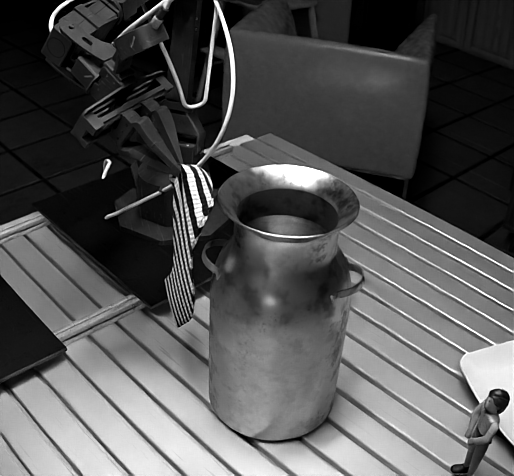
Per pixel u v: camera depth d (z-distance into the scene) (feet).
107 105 2.526
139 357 3.147
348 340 3.309
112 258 3.642
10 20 16.233
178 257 2.784
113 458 2.688
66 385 2.964
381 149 7.652
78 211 4.021
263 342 2.458
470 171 10.181
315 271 2.410
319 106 7.612
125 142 2.613
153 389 2.981
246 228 2.280
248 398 2.633
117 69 2.489
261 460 2.676
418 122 7.371
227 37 3.287
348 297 2.551
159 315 3.407
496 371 3.099
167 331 3.353
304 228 2.752
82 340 3.220
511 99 12.981
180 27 3.580
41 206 4.052
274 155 4.923
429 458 2.733
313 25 11.012
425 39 7.710
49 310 3.389
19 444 2.655
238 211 2.537
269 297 2.393
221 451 2.707
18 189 9.150
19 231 3.919
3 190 9.091
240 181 2.571
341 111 7.562
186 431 2.831
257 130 8.003
